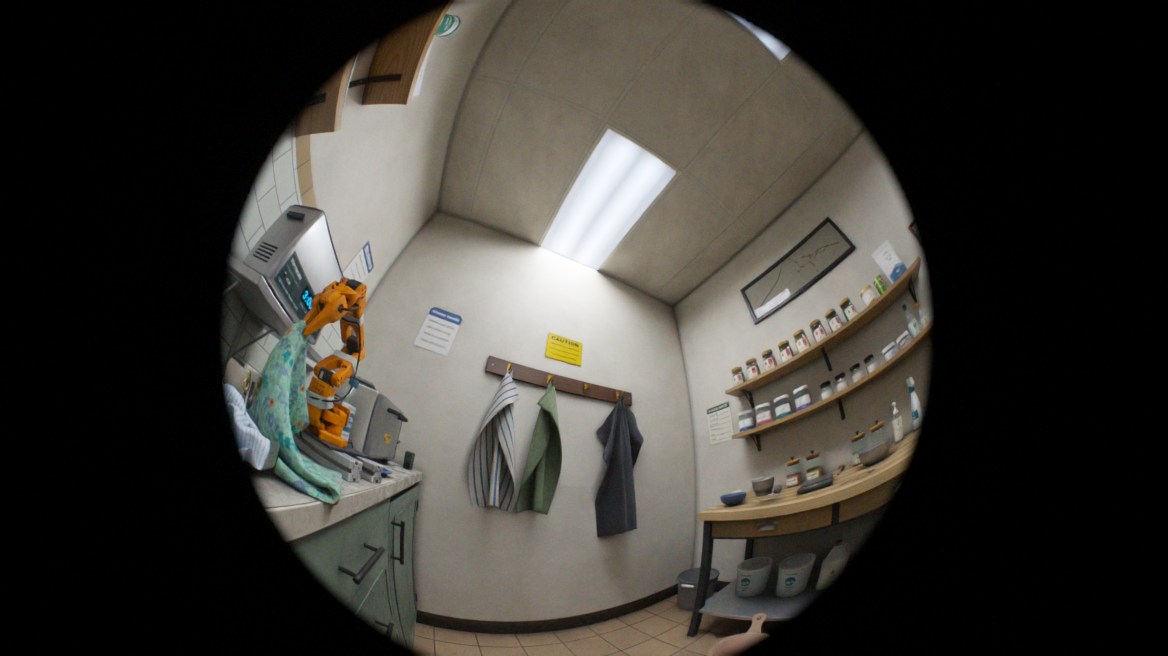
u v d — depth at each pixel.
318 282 0.305
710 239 1.623
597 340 1.630
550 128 1.054
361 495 0.195
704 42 0.392
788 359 0.959
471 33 0.342
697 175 1.210
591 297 1.816
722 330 1.692
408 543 0.470
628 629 0.515
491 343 1.258
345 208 0.515
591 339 1.609
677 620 0.514
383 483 0.313
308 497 0.079
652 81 0.732
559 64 0.685
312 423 0.208
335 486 0.122
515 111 0.944
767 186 1.110
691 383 1.842
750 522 0.568
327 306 0.222
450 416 0.973
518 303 1.472
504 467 0.959
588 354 1.535
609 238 1.740
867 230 0.531
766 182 1.087
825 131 0.491
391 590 0.192
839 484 0.336
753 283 1.472
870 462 0.269
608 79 0.761
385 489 0.308
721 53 0.420
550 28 0.456
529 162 1.252
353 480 0.222
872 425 0.426
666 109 0.874
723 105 0.741
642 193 1.393
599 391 1.414
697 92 0.723
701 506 1.269
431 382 1.000
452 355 1.117
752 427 1.100
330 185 0.367
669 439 1.501
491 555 0.708
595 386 1.418
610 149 1.154
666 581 0.898
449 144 1.074
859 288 0.646
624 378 1.579
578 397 1.349
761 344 1.324
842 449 0.564
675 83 0.710
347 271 0.697
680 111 0.864
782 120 0.641
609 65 0.679
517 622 0.504
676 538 1.111
